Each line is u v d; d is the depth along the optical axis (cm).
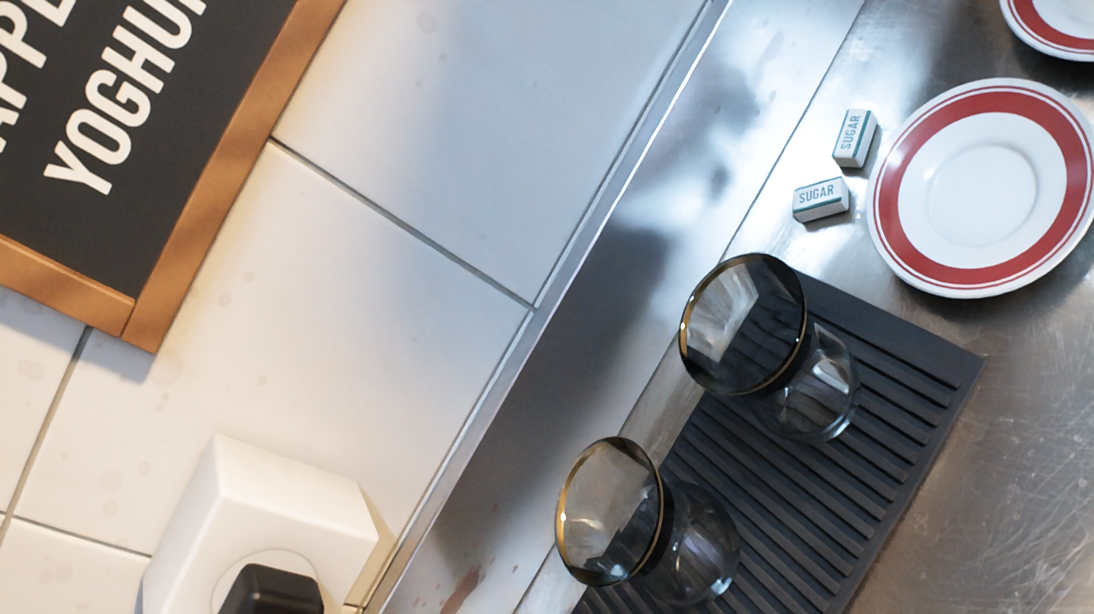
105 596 30.1
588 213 38.0
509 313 37.3
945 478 28.1
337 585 30.9
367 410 34.6
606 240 36.9
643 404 42.3
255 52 25.3
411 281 33.5
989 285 28.4
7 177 22.0
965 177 32.2
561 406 39.3
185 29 23.7
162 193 25.2
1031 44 30.7
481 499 38.4
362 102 29.4
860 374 32.2
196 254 26.1
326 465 34.4
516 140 34.0
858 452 30.7
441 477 38.1
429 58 30.3
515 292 37.1
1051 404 26.0
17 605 27.8
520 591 42.9
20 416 25.7
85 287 24.3
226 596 27.6
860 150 36.9
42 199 22.9
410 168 31.5
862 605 28.5
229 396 30.5
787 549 31.2
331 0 25.7
